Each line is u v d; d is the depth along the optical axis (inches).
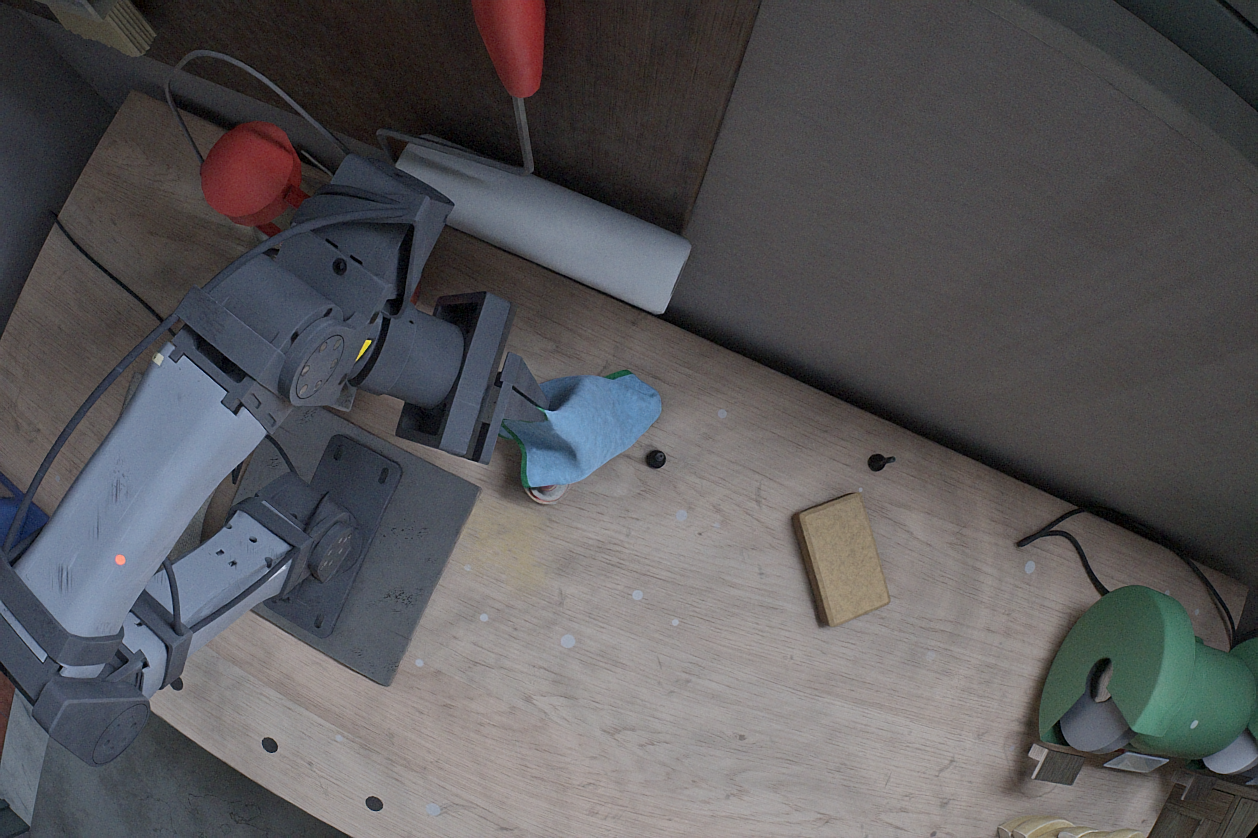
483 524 27.26
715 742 25.03
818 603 26.00
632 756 24.92
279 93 16.32
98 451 12.09
